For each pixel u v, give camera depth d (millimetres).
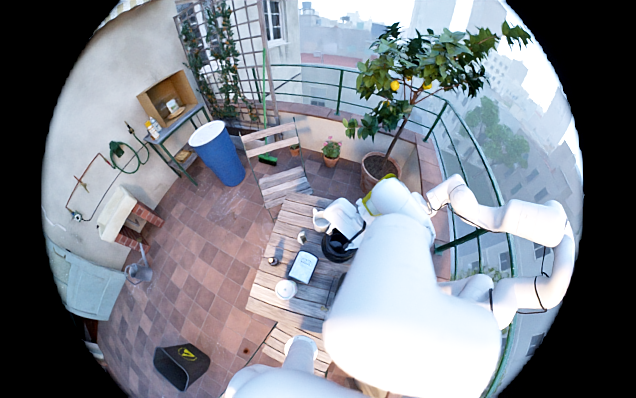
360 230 398
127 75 647
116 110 708
